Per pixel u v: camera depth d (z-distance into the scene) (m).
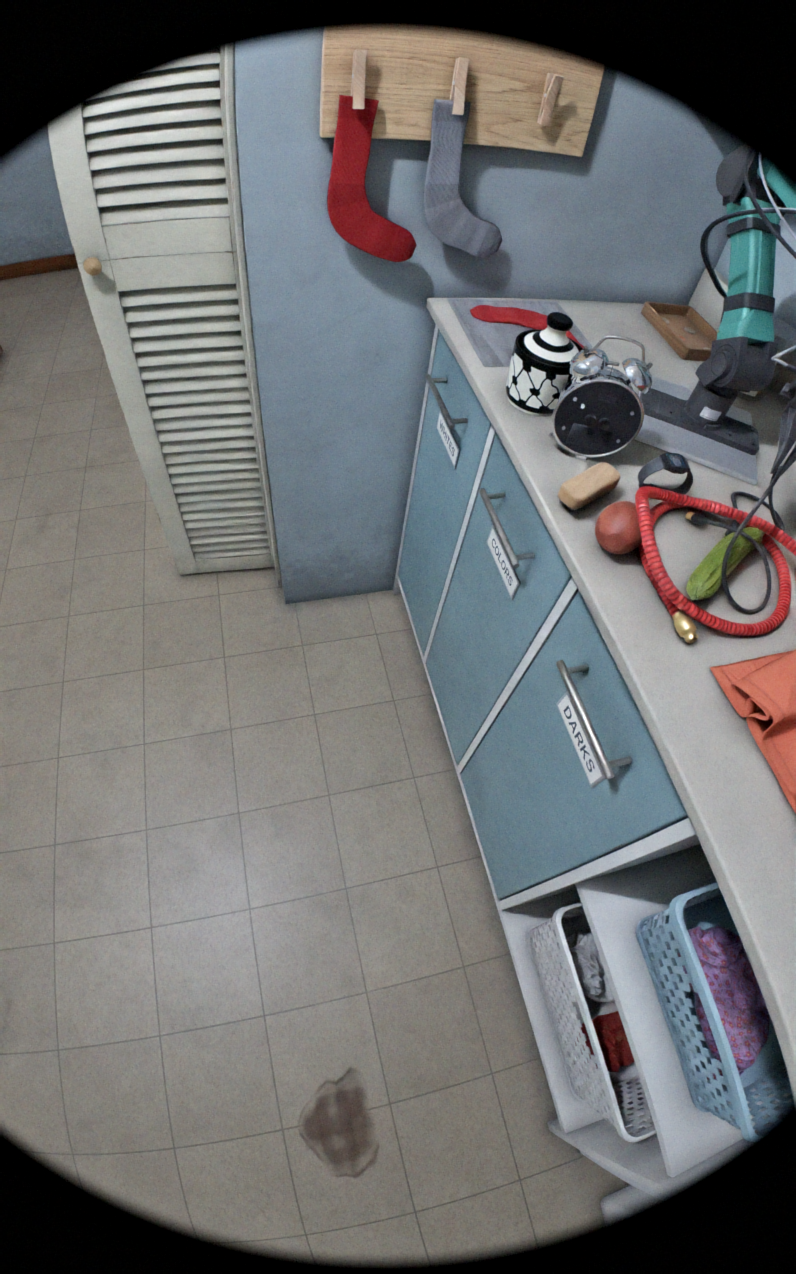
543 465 0.725
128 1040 1.047
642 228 0.915
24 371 2.236
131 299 0.983
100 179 0.790
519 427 0.766
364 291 0.932
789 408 0.574
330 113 0.670
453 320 0.921
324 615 1.665
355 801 1.371
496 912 1.257
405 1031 1.109
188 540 1.567
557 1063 1.005
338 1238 0.876
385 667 1.585
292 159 0.726
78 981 1.096
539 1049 1.027
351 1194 0.931
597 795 0.708
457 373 0.951
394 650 1.619
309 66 0.615
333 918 1.222
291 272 0.875
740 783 0.502
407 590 1.550
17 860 1.215
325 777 1.397
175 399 1.189
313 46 0.588
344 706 1.508
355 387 1.099
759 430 0.838
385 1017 1.122
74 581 1.655
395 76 0.638
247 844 1.293
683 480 0.740
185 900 1.213
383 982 1.159
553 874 0.874
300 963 1.166
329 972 1.161
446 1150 0.989
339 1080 1.048
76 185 0.781
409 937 1.214
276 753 1.420
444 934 1.223
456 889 1.278
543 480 0.709
